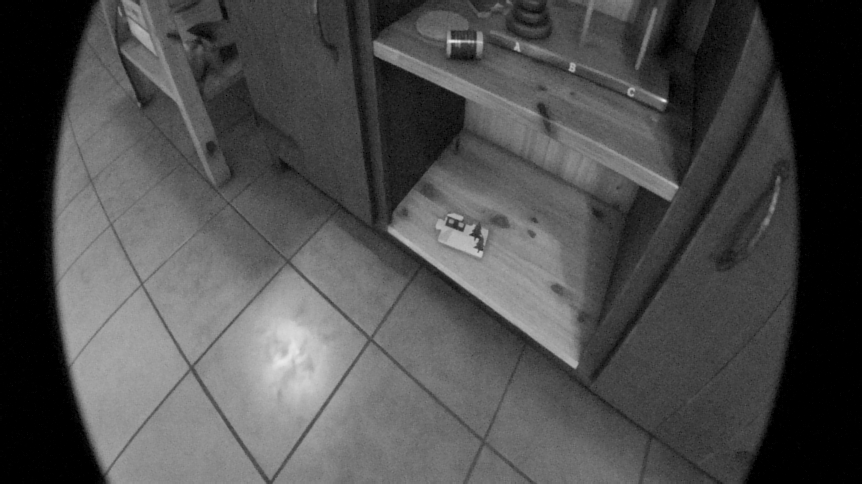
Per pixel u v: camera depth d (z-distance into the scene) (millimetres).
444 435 670
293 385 721
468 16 631
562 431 671
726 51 374
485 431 674
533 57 536
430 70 525
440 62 527
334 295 848
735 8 367
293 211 1007
